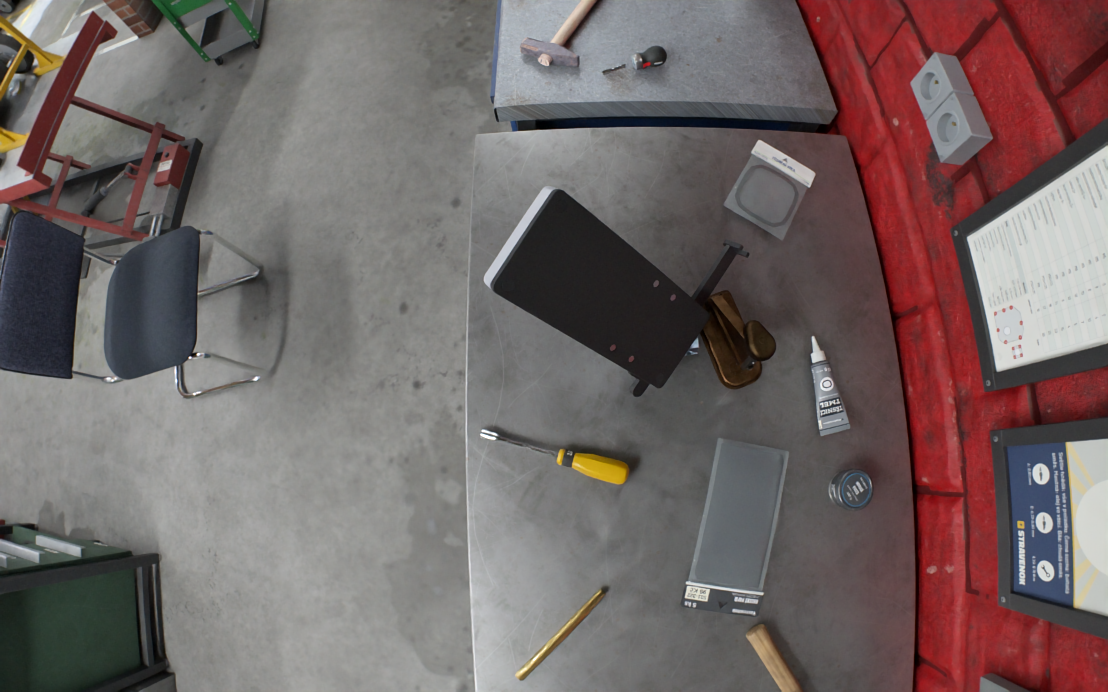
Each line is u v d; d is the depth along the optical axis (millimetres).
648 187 768
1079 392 365
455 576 1453
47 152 1062
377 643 1396
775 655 573
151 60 2103
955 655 512
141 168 1664
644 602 619
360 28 2033
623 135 793
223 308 1692
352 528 1492
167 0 1542
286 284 1708
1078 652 315
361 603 1430
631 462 667
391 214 1764
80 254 1108
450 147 1830
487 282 471
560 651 604
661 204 760
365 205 1778
